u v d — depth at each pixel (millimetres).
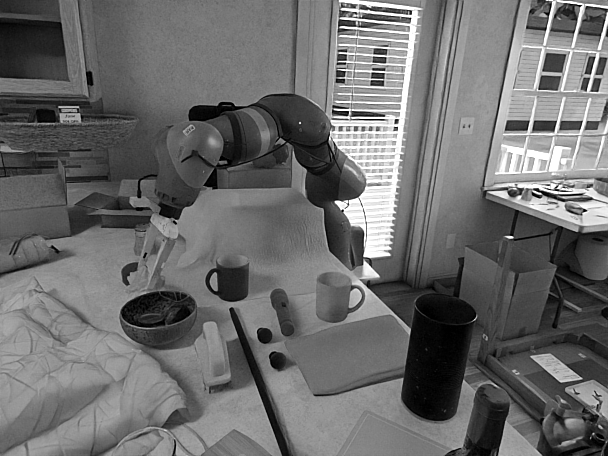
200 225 1382
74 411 644
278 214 1331
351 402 764
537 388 2128
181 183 956
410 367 730
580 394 2100
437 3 2590
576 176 3430
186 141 931
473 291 2721
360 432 690
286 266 1287
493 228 3219
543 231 3426
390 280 3182
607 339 2617
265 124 1095
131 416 652
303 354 865
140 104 2091
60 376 647
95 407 659
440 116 2721
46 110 1580
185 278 1184
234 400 755
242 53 2179
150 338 843
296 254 1326
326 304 989
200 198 1488
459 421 734
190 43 2080
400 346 915
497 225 3223
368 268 1712
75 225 1540
